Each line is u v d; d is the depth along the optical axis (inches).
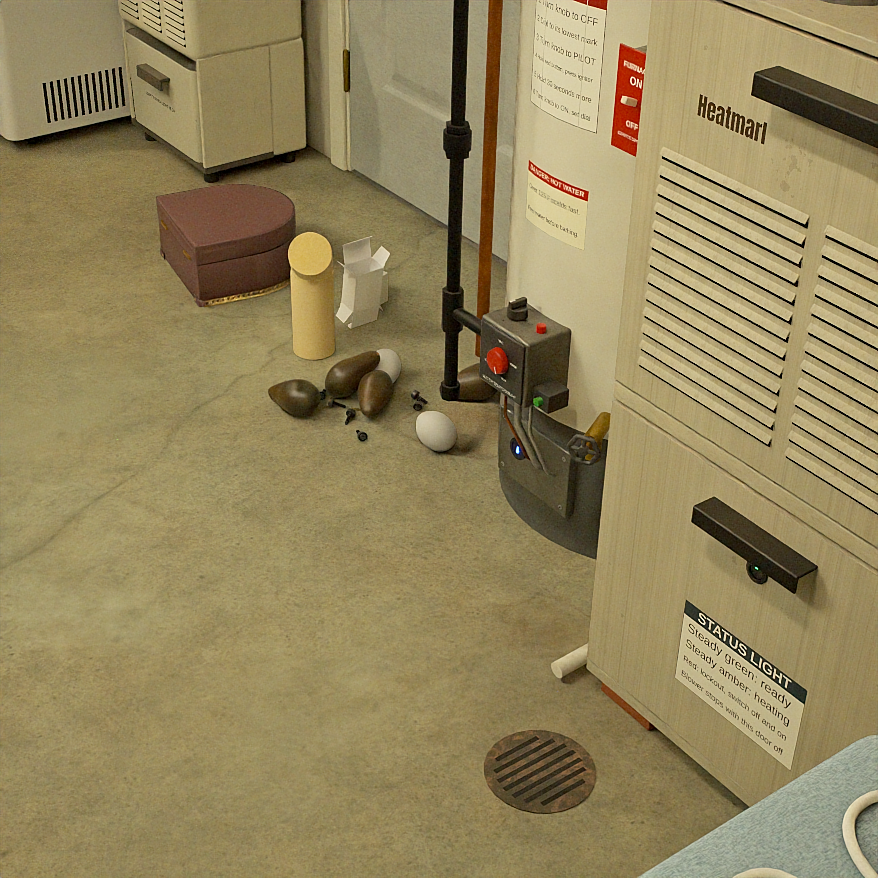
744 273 62.76
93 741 79.71
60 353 113.03
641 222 67.21
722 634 71.87
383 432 104.98
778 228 60.39
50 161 142.55
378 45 131.46
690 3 60.56
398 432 105.02
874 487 60.60
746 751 73.29
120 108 147.13
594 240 82.27
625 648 78.98
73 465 100.87
